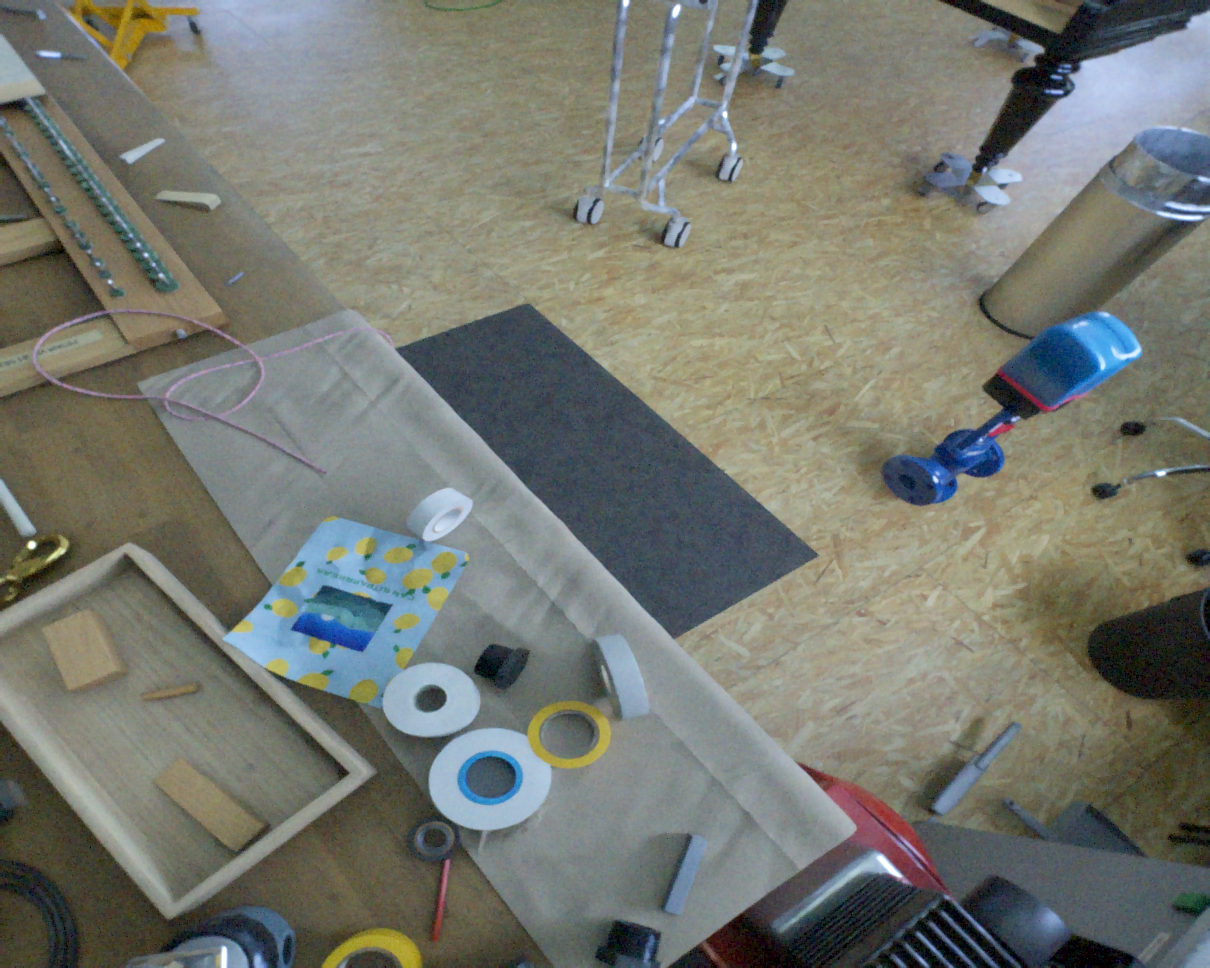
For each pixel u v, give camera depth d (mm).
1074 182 2613
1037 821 1242
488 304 1965
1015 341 2055
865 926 562
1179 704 1444
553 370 1836
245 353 694
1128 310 2188
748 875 465
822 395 1866
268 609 543
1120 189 1591
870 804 855
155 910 427
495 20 3021
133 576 549
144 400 653
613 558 1537
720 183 2400
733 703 534
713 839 476
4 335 686
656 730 516
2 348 676
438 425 659
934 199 2456
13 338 684
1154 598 1588
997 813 1294
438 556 579
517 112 2573
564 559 591
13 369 640
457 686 488
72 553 560
